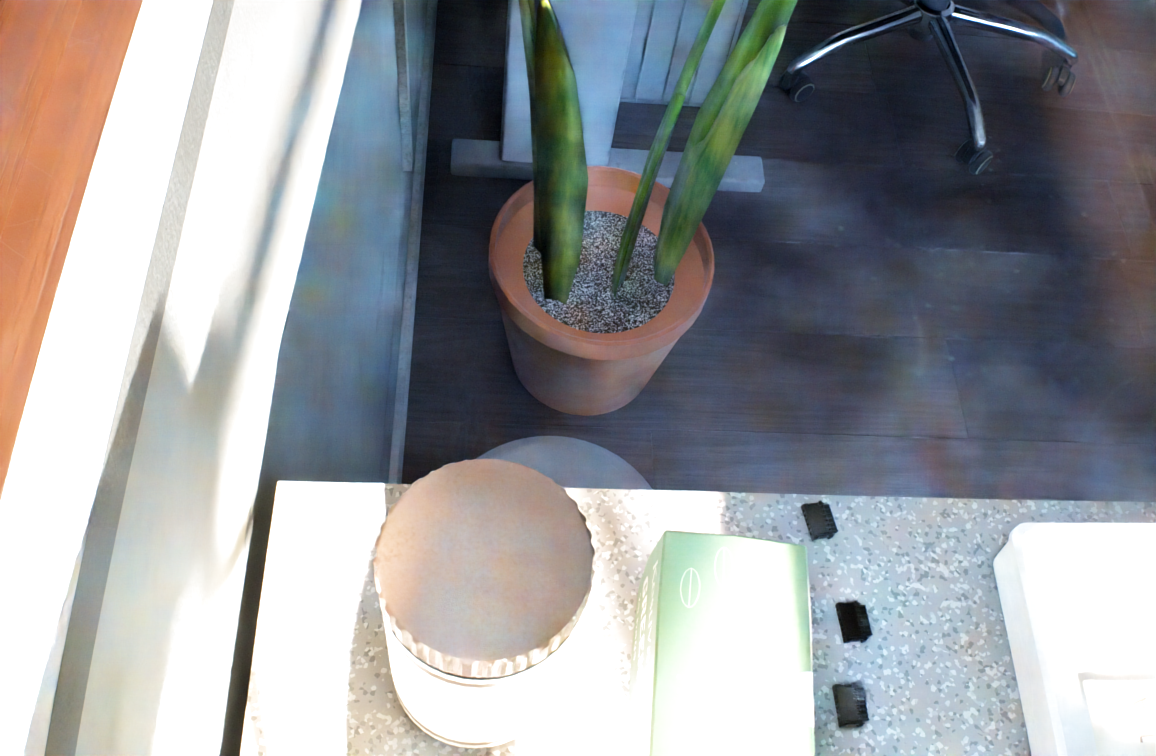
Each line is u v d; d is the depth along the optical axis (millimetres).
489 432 1577
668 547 457
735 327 1723
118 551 339
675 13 1786
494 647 361
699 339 1704
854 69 2069
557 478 1126
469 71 1953
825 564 541
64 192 234
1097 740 501
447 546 377
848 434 1643
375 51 1060
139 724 365
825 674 512
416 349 1637
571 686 496
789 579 455
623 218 1523
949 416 1680
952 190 1932
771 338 1720
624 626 513
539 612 369
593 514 542
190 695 435
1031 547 540
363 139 984
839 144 1960
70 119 237
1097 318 1815
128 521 348
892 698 509
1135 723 503
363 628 499
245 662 545
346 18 835
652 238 1510
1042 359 1757
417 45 1688
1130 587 549
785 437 1628
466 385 1614
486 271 1727
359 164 960
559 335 1357
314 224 714
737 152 1923
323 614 501
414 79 1648
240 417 511
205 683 460
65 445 291
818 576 538
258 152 528
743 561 457
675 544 458
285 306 619
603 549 532
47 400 277
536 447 1155
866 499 563
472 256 1739
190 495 425
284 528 520
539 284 1447
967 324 1778
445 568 373
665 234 1401
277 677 484
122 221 332
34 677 272
